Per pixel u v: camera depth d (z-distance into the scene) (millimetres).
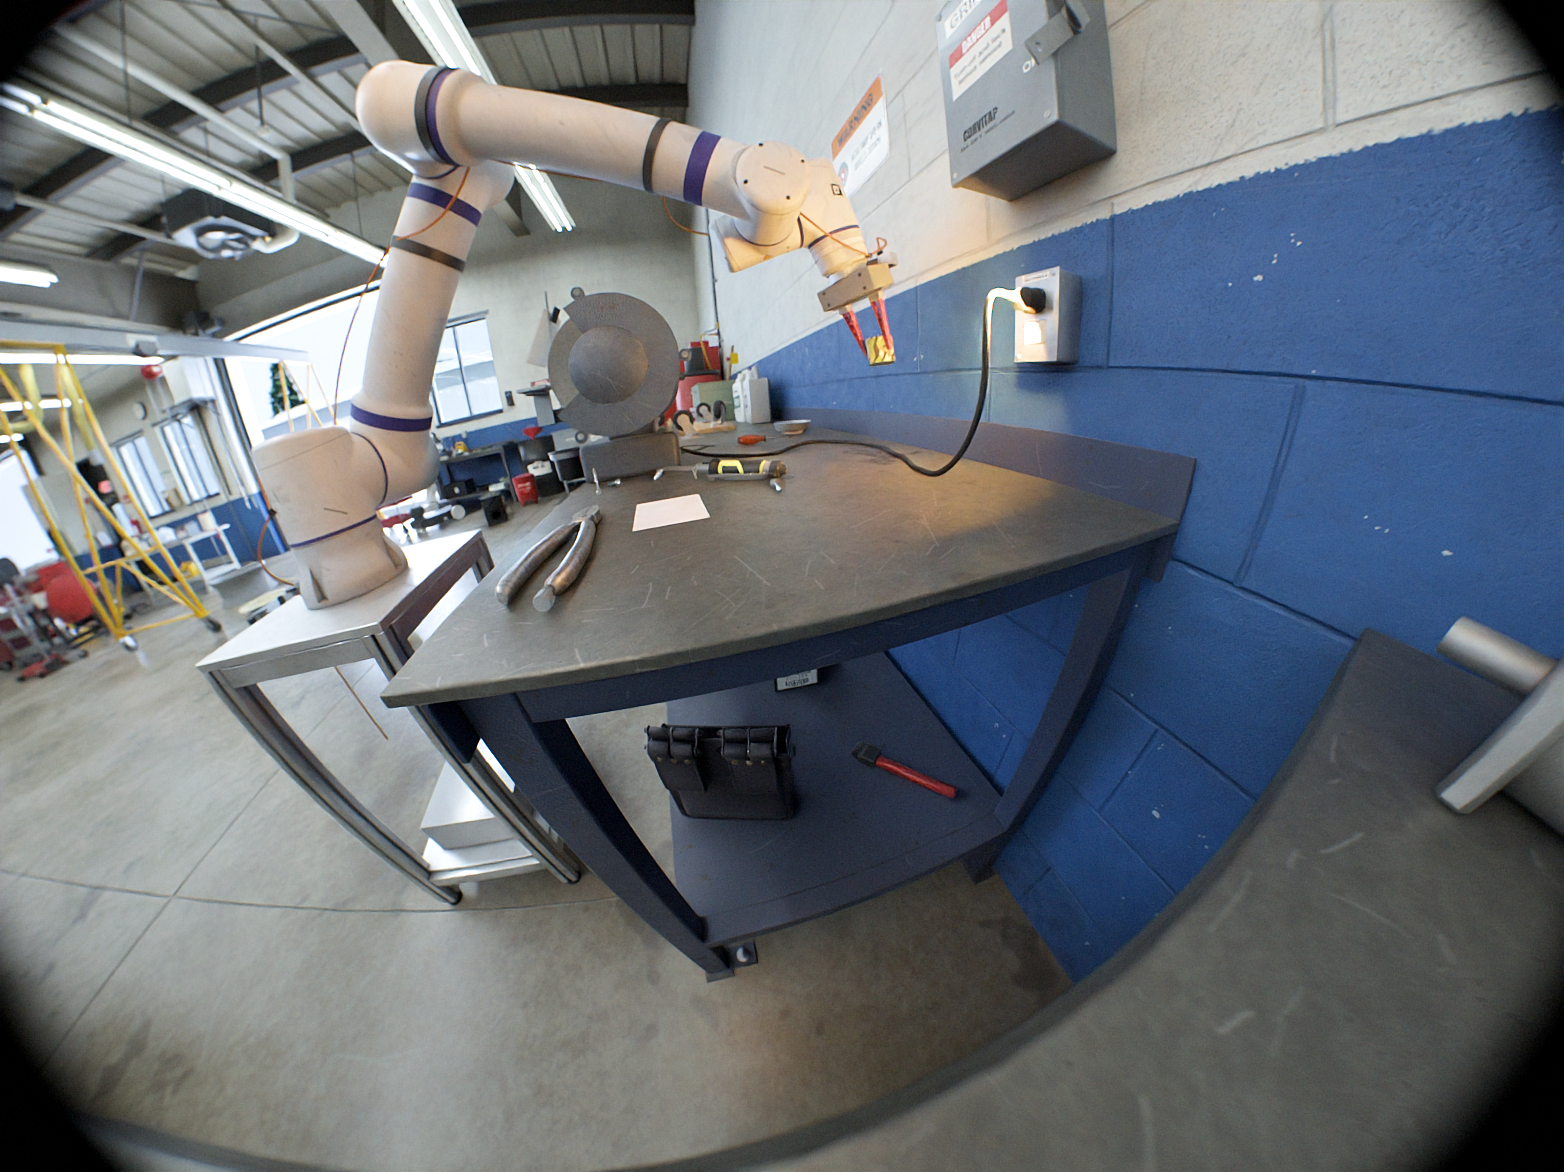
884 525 339
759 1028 438
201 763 728
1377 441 127
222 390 2990
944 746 754
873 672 1009
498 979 466
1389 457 122
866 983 497
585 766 270
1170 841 305
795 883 522
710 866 556
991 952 507
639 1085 343
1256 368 200
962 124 304
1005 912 572
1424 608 108
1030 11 170
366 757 942
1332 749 85
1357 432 139
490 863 600
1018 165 296
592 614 229
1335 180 97
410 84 216
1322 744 89
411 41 1229
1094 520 316
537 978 484
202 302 2464
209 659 273
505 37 1698
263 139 1344
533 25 1574
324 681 1305
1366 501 141
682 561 297
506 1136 239
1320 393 158
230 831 557
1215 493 261
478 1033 369
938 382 660
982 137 290
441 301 481
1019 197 366
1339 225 108
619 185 4038
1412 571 115
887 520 350
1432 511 100
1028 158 279
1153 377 296
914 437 768
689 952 441
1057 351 364
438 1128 220
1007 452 529
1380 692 94
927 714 847
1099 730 425
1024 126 241
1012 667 599
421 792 857
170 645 1521
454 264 462
